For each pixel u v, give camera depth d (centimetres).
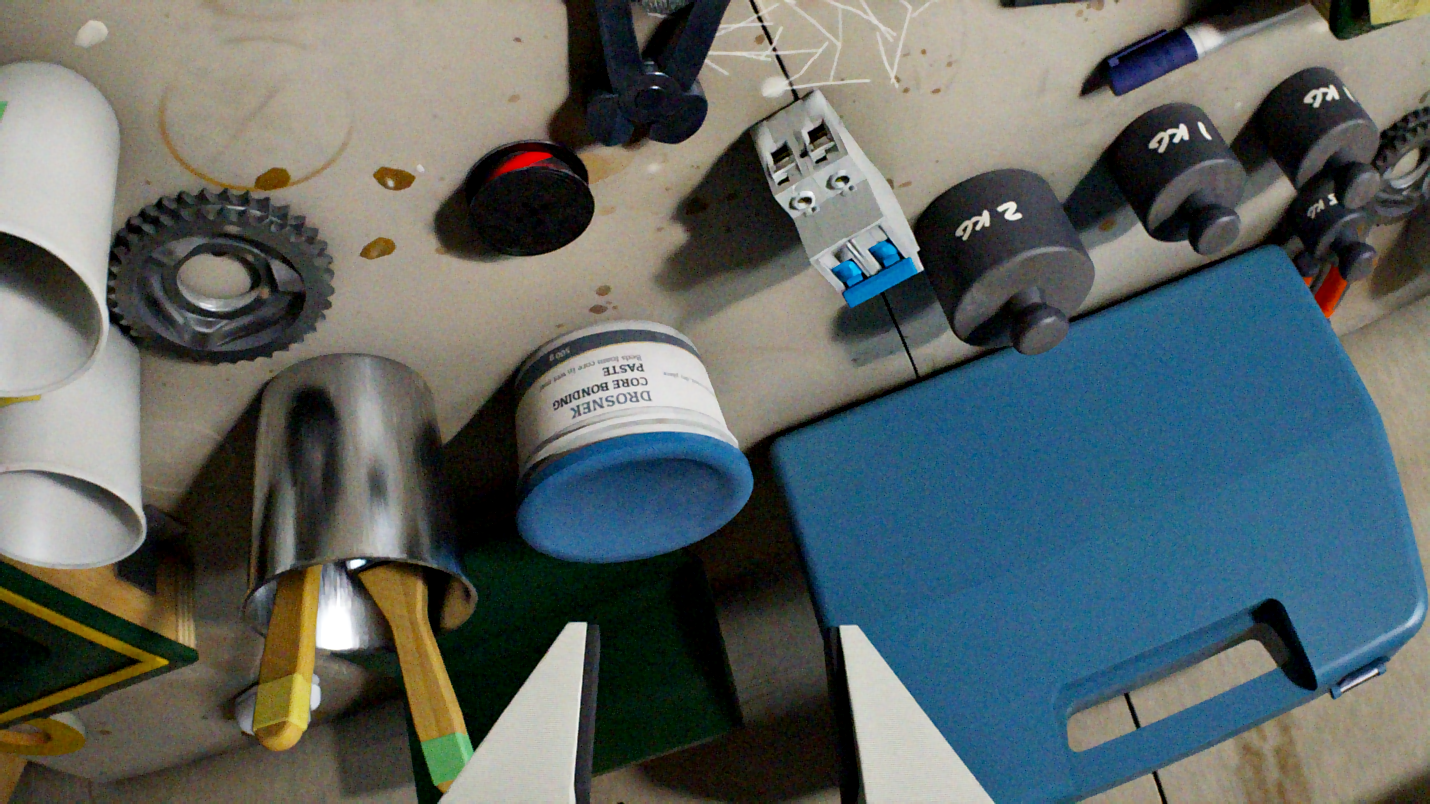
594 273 51.6
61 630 54.3
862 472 63.5
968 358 66.4
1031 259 49.3
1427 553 68.3
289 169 41.3
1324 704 66.8
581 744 14.8
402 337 52.0
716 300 55.6
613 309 54.2
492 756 14.2
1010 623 56.5
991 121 48.9
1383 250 68.3
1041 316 49.9
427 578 53.2
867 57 44.0
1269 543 53.5
